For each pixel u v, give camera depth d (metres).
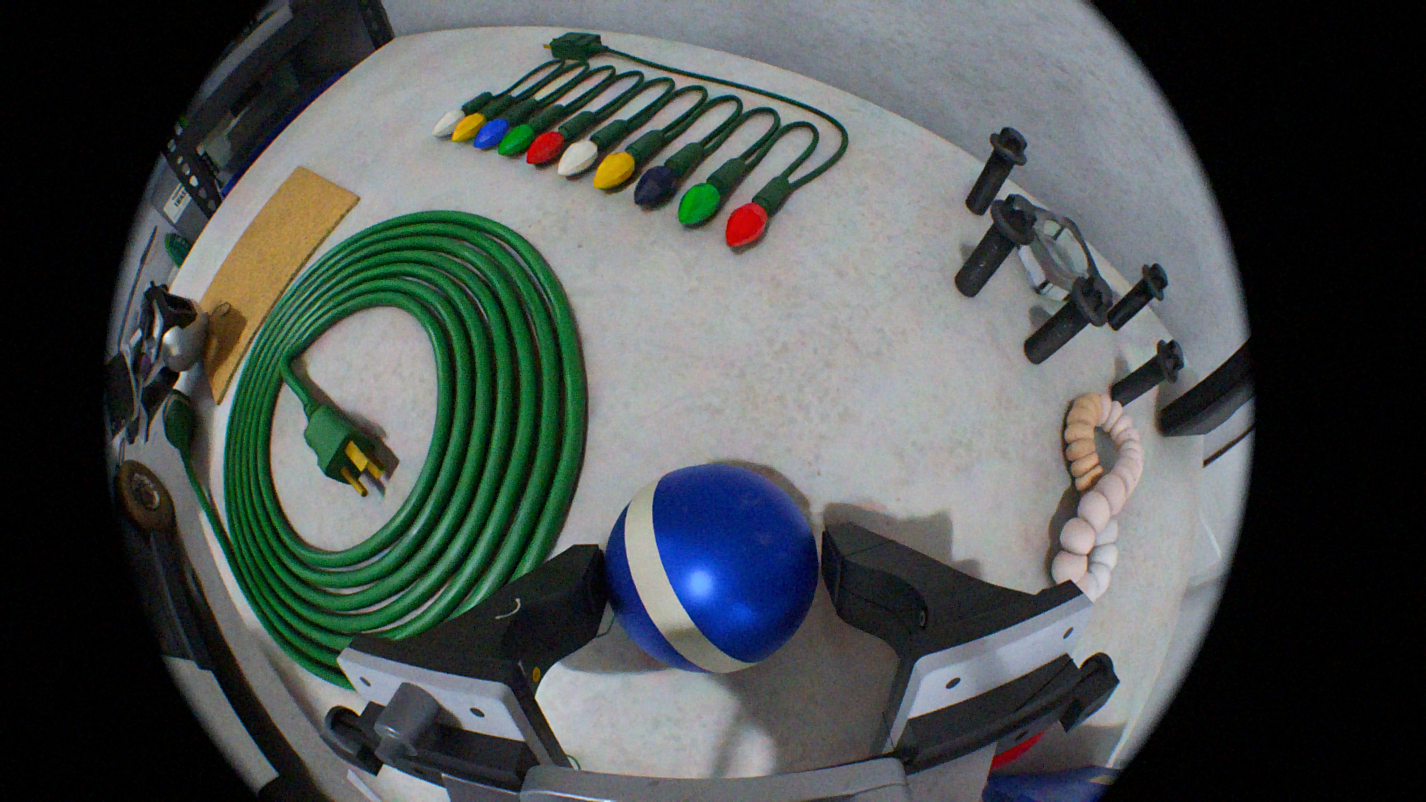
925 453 0.182
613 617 0.152
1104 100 0.135
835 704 0.147
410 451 0.190
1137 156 0.144
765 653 0.113
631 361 0.201
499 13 0.381
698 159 0.241
